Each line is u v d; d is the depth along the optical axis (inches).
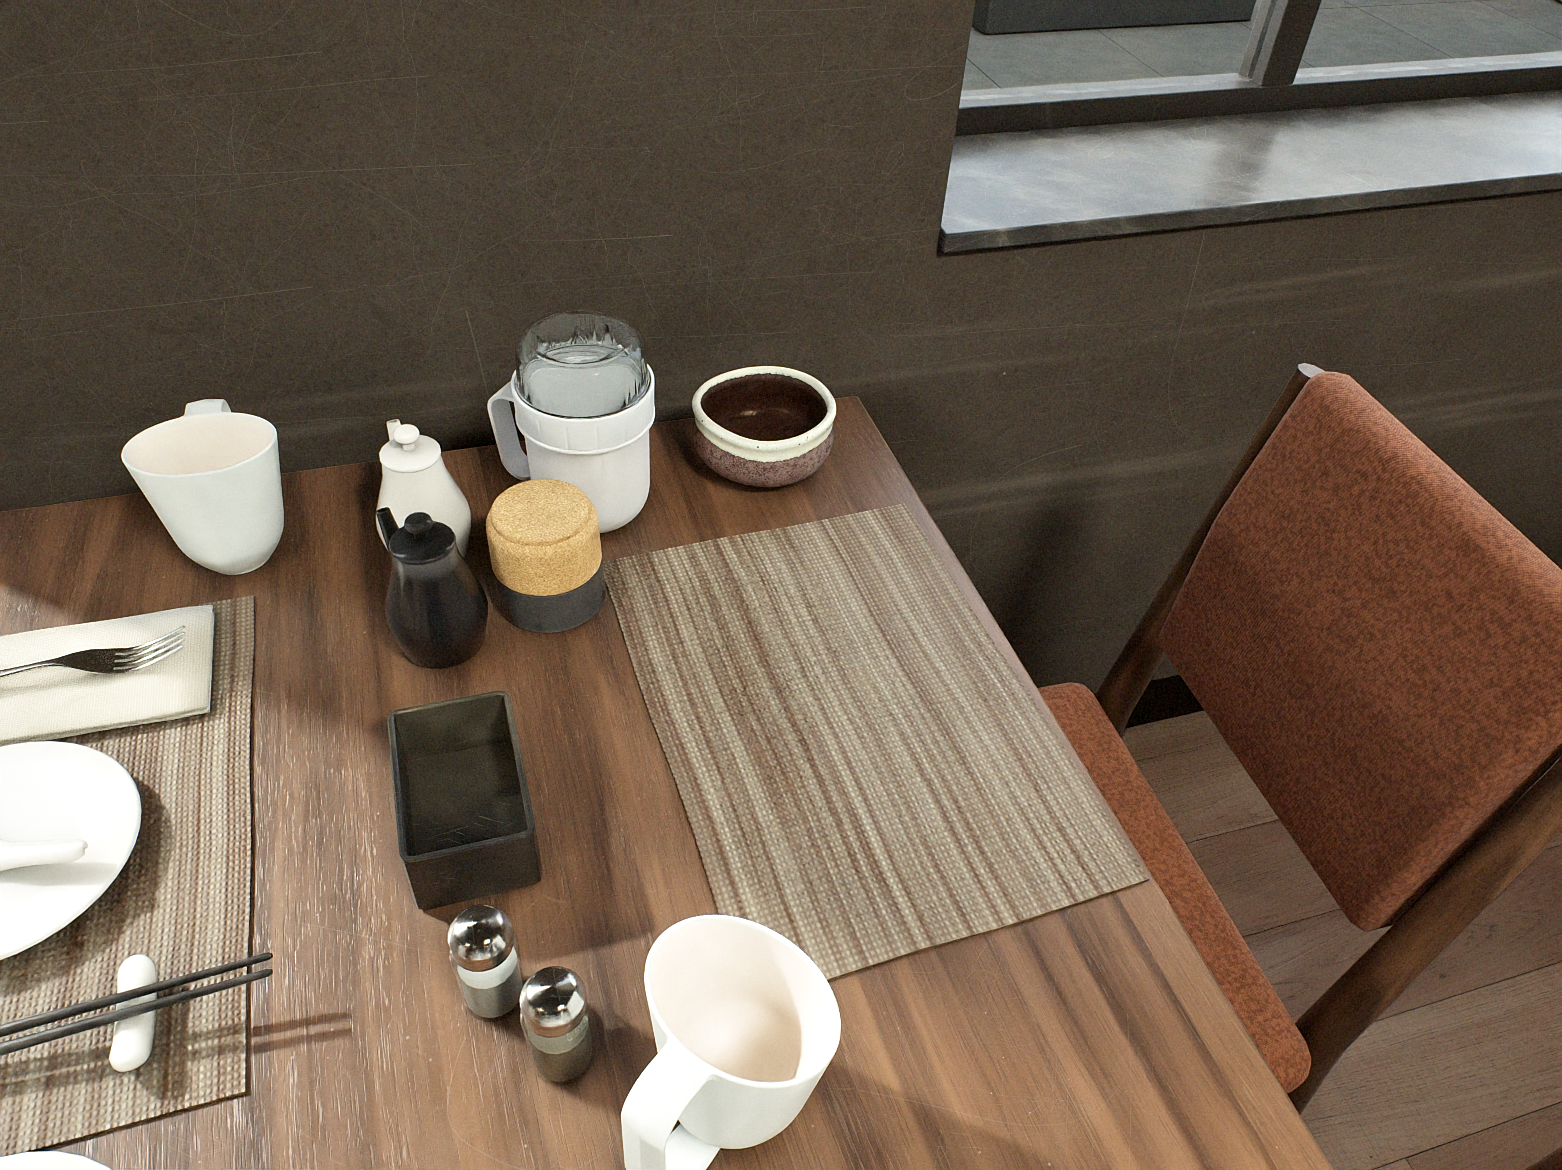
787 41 36.71
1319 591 36.46
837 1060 24.81
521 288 39.60
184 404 38.73
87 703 30.04
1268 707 38.87
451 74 34.36
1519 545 31.24
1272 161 49.29
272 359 38.60
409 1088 23.88
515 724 28.32
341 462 42.02
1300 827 37.90
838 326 44.63
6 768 28.32
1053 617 61.28
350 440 41.53
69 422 37.94
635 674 32.43
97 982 25.06
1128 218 44.78
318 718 30.68
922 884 27.96
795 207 40.68
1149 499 57.18
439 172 36.16
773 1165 23.19
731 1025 23.89
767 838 28.66
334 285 37.56
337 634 32.89
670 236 39.98
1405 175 49.01
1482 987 59.79
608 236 39.29
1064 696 47.76
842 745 30.91
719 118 37.71
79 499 39.88
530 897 27.21
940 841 28.89
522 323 40.49
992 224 43.56
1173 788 67.95
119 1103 23.27
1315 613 36.56
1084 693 48.04
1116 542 58.66
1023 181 46.46
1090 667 65.49
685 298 41.78
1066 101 49.97
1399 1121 54.49
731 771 30.09
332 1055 24.28
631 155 37.65
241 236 35.65
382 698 31.29
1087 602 61.31
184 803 28.45
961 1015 25.70
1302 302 51.30
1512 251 53.18
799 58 37.19
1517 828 31.35
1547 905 63.57
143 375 37.64
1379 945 35.69
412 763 29.56
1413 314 54.00
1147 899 28.10
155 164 33.56
